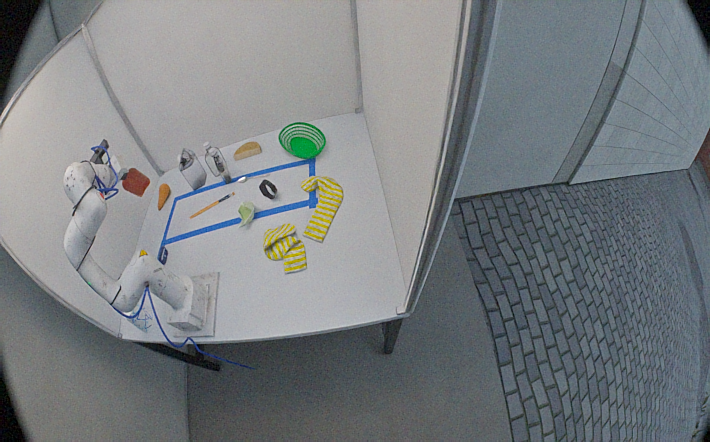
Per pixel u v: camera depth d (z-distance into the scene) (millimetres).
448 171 236
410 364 1273
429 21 207
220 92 823
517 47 864
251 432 1098
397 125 460
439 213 290
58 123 255
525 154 1500
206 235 787
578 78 954
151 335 600
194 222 823
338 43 796
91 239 289
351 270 690
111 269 613
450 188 251
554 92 1066
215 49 674
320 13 686
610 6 461
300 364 1306
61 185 324
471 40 127
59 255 315
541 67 939
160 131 839
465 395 1152
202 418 1110
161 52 572
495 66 962
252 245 751
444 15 173
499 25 782
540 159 1559
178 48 599
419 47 256
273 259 712
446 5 163
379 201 800
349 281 674
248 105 915
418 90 299
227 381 1246
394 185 602
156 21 464
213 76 757
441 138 215
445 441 1039
